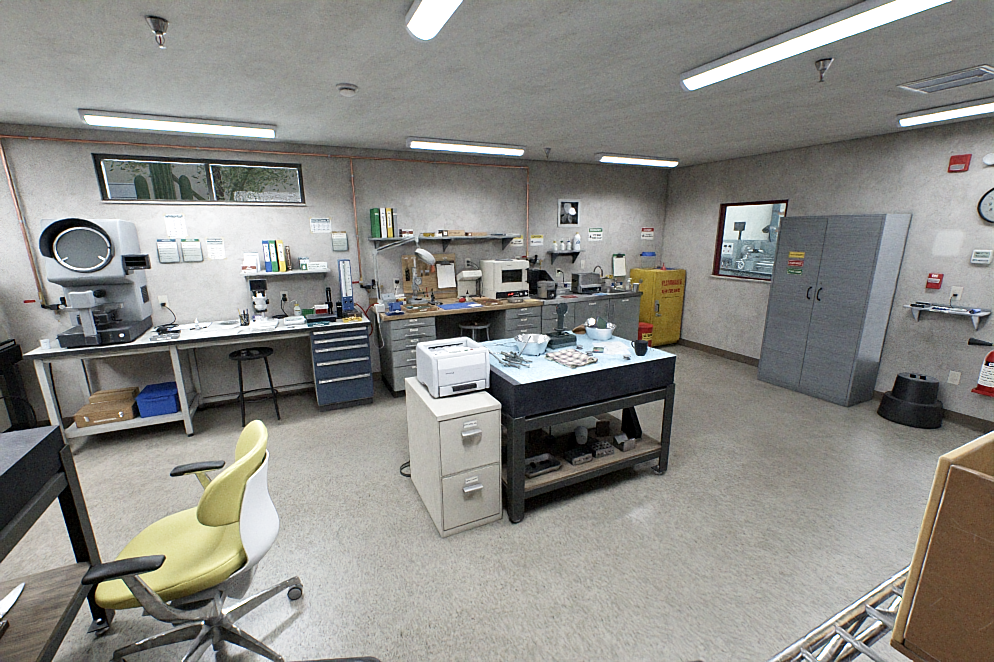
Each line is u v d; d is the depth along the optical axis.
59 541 2.428
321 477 3.034
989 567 0.147
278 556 2.300
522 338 3.007
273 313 4.374
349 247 4.555
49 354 3.111
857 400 4.168
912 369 3.993
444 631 1.861
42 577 1.740
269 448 3.448
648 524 2.520
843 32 1.715
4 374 3.432
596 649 1.775
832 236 4.061
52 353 3.117
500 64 2.213
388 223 4.401
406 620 1.915
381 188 4.567
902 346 4.040
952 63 2.260
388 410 4.154
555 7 1.649
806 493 2.798
